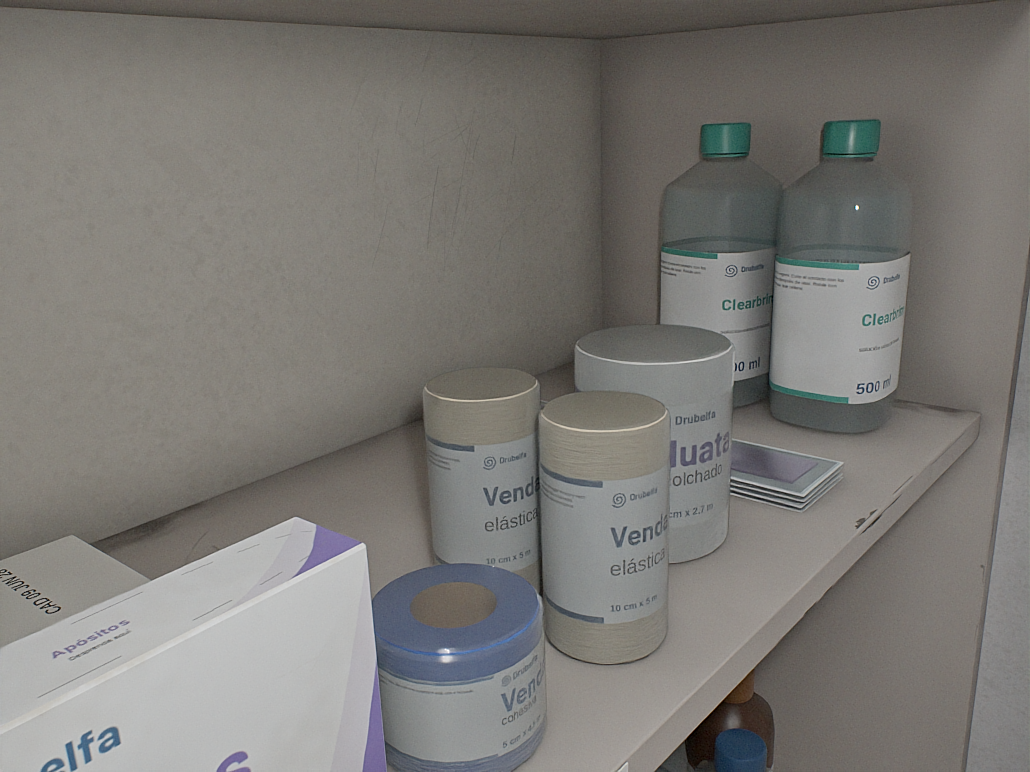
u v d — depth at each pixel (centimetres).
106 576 39.2
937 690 69.4
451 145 63.2
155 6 42.1
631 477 33.2
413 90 59.8
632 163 75.1
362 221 58.3
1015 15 55.3
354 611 23.8
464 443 37.2
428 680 28.2
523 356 73.3
